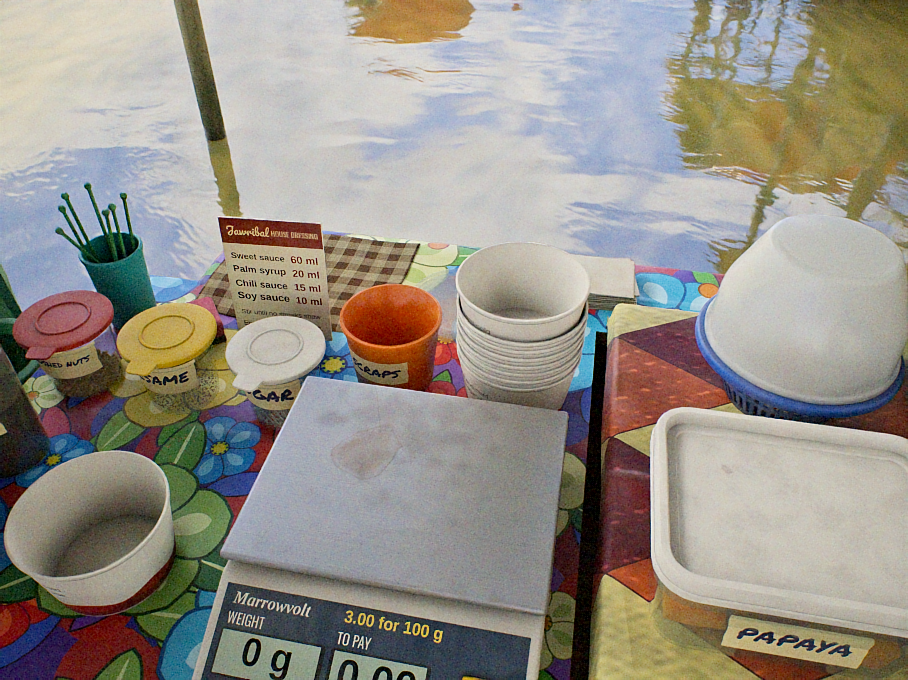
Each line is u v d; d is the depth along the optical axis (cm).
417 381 73.2
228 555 52.1
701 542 46.3
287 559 51.7
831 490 49.4
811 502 48.6
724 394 68.6
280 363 66.9
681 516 47.8
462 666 48.9
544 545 52.6
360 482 56.8
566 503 65.4
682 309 86.2
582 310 67.2
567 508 65.0
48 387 76.4
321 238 72.8
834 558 45.5
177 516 64.3
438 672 48.9
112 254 81.4
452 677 48.7
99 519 63.1
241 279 76.8
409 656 49.4
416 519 54.3
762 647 46.8
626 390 69.0
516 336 62.0
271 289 77.0
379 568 51.2
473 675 48.6
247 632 50.9
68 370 71.6
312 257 74.2
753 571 44.8
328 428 61.0
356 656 49.6
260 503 55.3
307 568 51.3
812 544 46.2
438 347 81.1
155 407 74.2
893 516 47.8
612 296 84.3
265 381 65.4
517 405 63.1
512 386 65.7
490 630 49.7
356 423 61.5
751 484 49.8
